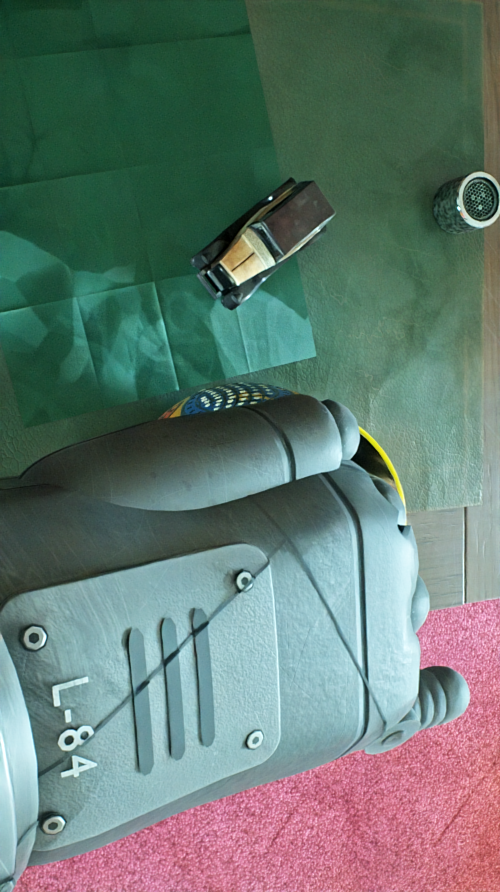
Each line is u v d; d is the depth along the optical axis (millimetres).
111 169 281
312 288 314
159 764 98
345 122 310
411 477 340
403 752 1252
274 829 1185
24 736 79
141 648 94
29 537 95
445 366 339
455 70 325
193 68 287
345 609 117
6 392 278
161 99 284
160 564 99
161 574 99
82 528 98
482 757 1310
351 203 315
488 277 343
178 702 98
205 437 112
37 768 88
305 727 114
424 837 1287
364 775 1231
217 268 278
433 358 337
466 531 355
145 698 95
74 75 273
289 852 1200
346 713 119
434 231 330
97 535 98
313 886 1222
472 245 337
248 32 292
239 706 105
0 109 266
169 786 100
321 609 114
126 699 93
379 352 327
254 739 107
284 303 310
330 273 316
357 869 1248
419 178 325
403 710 129
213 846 1153
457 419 345
